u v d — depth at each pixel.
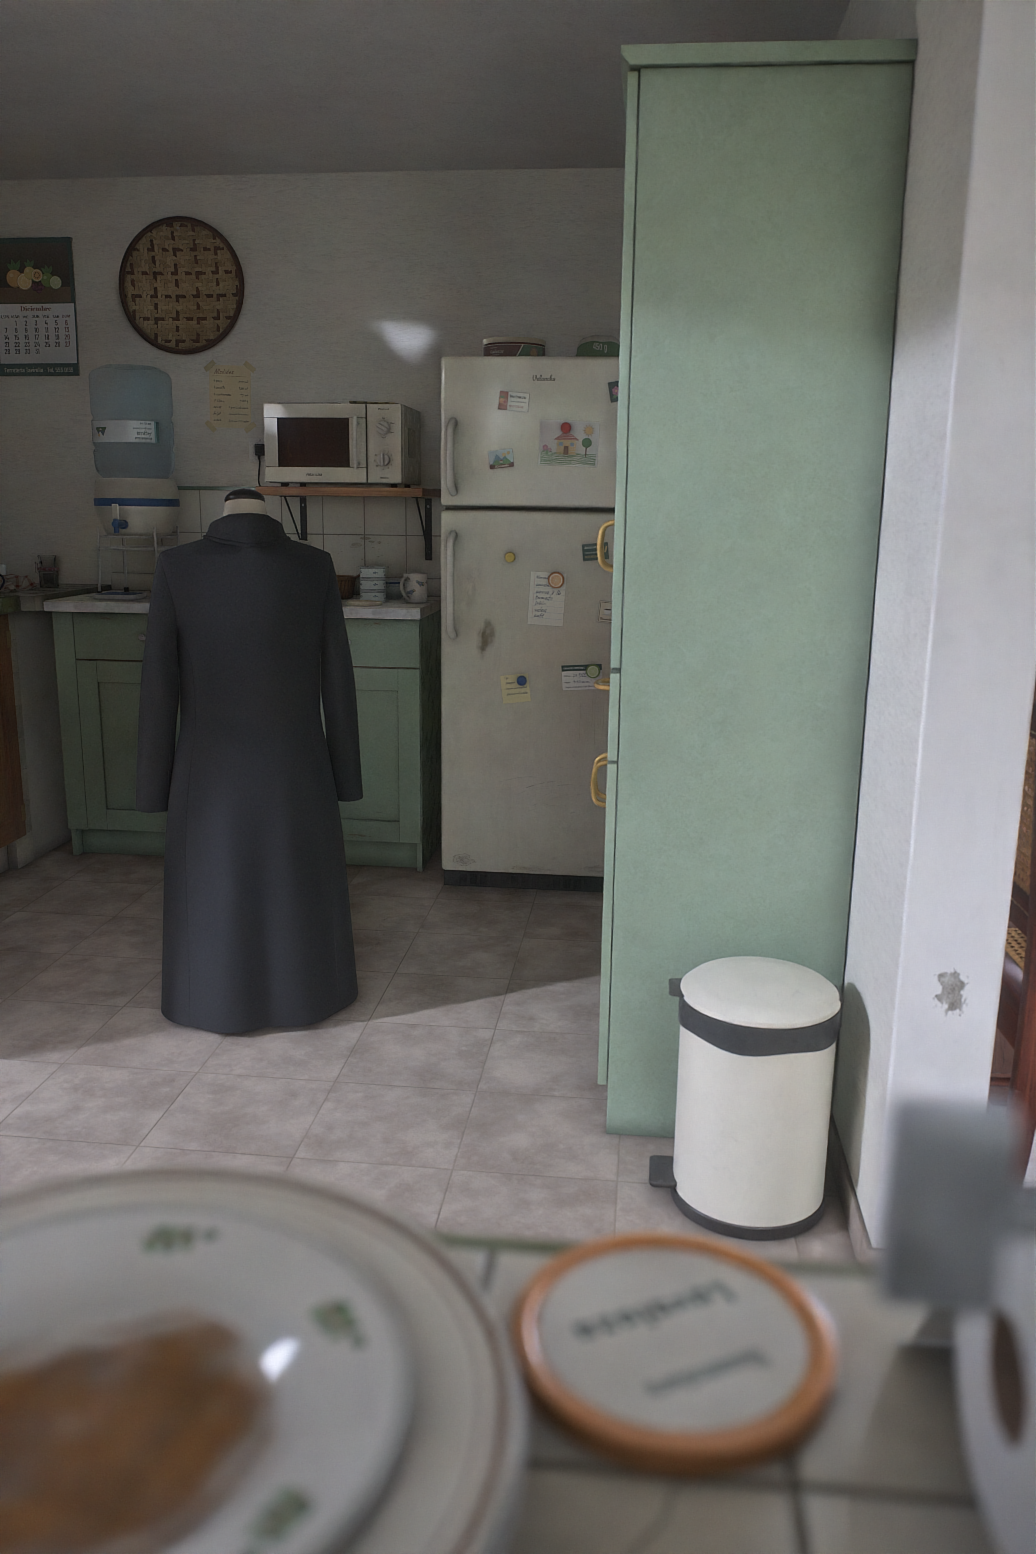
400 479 3.774
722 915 2.186
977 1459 0.367
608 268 3.898
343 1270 0.416
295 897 2.701
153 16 2.662
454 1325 0.395
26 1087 2.461
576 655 3.522
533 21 2.671
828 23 2.654
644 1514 0.356
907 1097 0.216
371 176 3.914
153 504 3.952
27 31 2.750
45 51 2.874
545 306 3.946
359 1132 2.305
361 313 4.016
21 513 4.304
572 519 3.434
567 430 3.365
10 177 4.009
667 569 2.057
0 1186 2.103
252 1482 0.336
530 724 3.584
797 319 1.943
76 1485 0.337
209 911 2.670
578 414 3.366
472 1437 0.348
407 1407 0.363
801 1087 1.925
